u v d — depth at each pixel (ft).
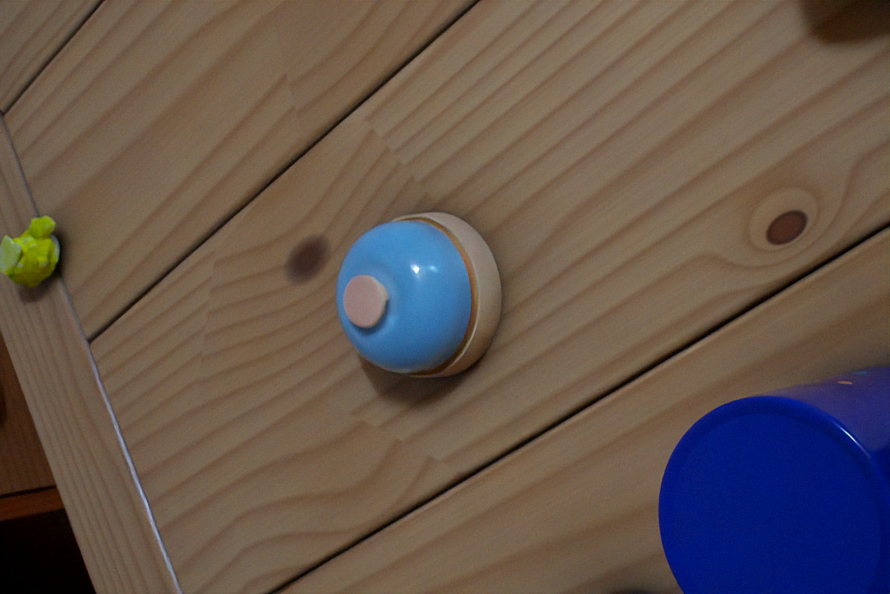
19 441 3.959
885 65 1.636
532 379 1.983
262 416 2.334
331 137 2.200
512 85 1.976
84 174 2.601
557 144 1.934
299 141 2.245
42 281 2.702
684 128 1.808
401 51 2.101
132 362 2.542
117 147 2.535
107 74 2.542
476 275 1.973
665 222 1.834
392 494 2.162
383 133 2.132
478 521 2.058
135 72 2.492
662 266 1.840
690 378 1.823
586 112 1.901
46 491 3.947
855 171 1.667
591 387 1.921
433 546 2.115
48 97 2.659
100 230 2.580
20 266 2.591
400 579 2.161
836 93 1.676
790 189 1.721
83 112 2.593
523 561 2.010
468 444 2.062
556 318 1.951
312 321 2.249
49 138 2.663
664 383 1.848
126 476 2.572
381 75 2.130
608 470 1.911
